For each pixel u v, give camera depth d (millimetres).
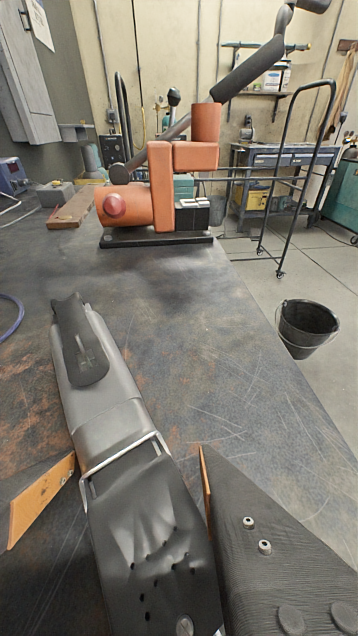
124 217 349
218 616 66
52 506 114
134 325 219
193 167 320
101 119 2583
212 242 375
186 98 2570
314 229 2983
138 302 248
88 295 258
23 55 937
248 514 62
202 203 360
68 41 1892
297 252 2431
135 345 199
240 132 2571
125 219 351
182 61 2379
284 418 149
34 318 227
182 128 343
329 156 2474
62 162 1516
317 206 2820
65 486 121
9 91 880
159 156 306
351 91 2741
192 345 199
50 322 222
